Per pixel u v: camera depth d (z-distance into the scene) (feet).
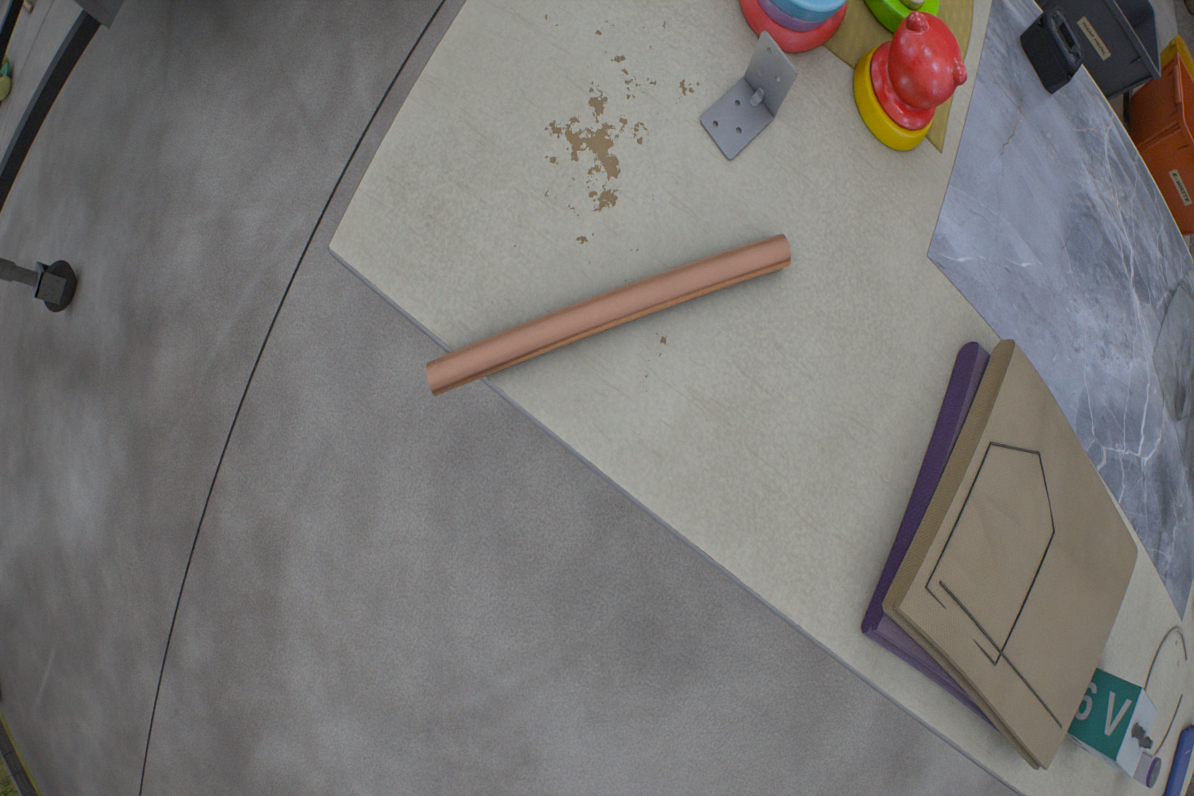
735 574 1.261
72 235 3.823
